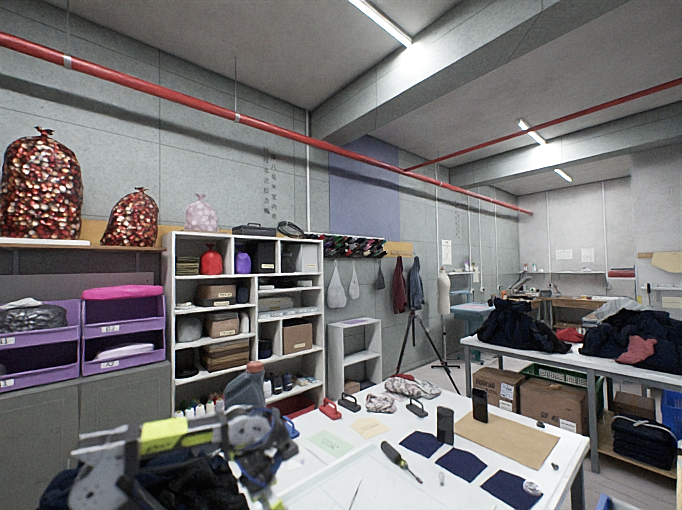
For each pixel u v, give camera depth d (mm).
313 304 2914
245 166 2759
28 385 1518
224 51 2360
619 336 2242
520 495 933
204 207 2244
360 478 1024
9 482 1419
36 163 1667
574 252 6574
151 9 1976
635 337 2108
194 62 2480
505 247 6856
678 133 3218
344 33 2198
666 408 2163
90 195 2024
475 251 5836
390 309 4067
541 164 4179
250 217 2774
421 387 1667
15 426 1436
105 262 2063
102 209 2063
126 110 2174
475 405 1392
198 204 2235
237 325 2306
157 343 2102
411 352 4347
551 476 1021
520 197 7403
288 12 2012
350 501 925
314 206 3271
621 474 2140
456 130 3799
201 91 2525
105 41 2109
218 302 2224
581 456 1137
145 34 2182
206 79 2556
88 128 2030
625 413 2274
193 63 2491
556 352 2446
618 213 6037
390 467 1077
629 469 2191
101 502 507
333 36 2225
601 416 2604
